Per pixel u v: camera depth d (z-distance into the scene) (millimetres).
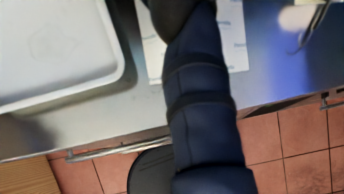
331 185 1406
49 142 450
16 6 388
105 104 432
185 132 240
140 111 436
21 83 419
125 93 427
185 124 242
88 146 751
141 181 1118
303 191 1414
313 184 1403
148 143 533
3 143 450
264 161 1361
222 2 378
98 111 435
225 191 213
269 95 431
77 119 439
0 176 1008
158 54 401
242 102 434
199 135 233
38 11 390
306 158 1359
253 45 408
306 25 401
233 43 401
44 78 417
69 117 438
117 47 372
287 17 397
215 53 254
